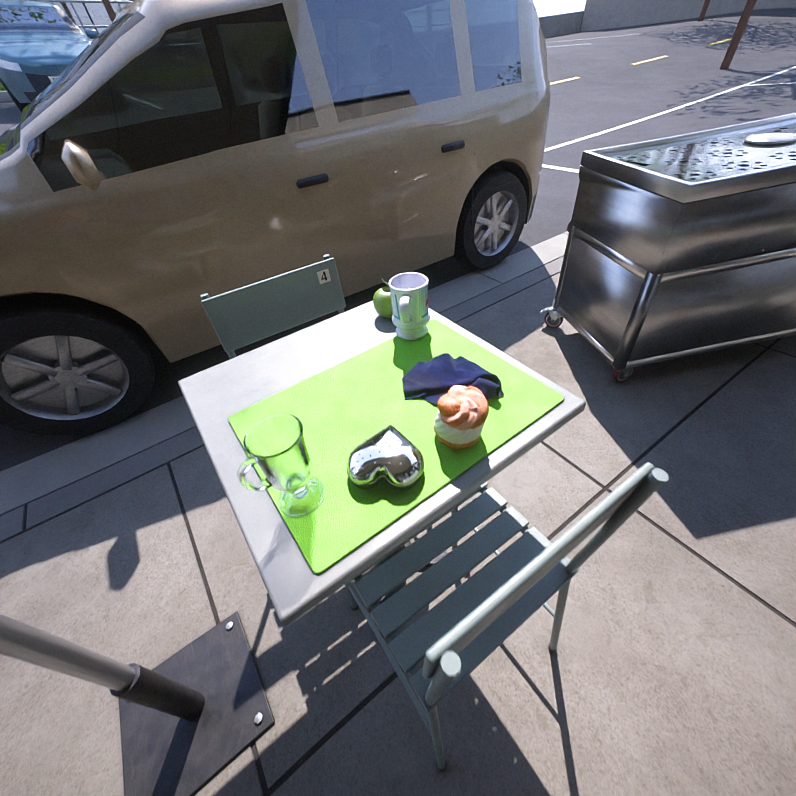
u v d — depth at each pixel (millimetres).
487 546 801
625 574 1168
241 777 914
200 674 1060
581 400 694
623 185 1430
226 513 1438
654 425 1586
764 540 1216
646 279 1407
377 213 2005
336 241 1958
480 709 963
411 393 733
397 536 531
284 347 896
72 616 1214
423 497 567
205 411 753
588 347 2004
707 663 1001
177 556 1327
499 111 2137
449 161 2095
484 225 2568
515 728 933
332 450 648
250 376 825
